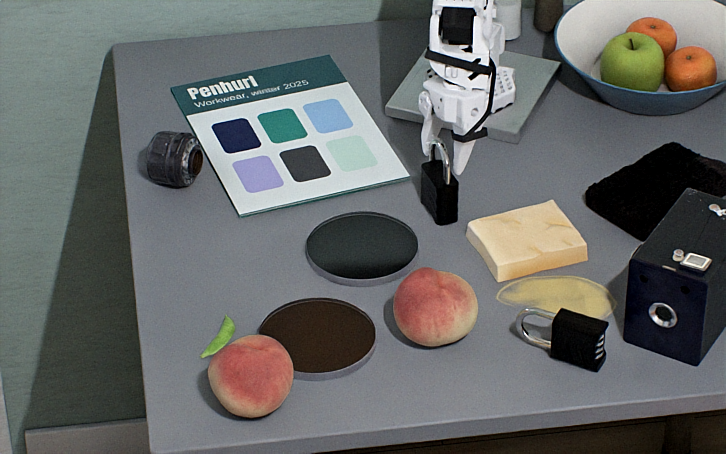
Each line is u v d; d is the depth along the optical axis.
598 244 2.296
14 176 2.760
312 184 2.377
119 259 2.866
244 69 2.575
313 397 2.105
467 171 2.404
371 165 2.405
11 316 2.898
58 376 2.975
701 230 2.137
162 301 2.225
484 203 2.356
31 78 2.674
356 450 3.113
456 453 3.107
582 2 2.574
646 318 2.133
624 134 2.460
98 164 2.768
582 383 2.118
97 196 2.798
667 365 2.138
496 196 2.366
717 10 2.569
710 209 2.159
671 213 2.160
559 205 2.352
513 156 2.427
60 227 2.820
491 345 2.165
